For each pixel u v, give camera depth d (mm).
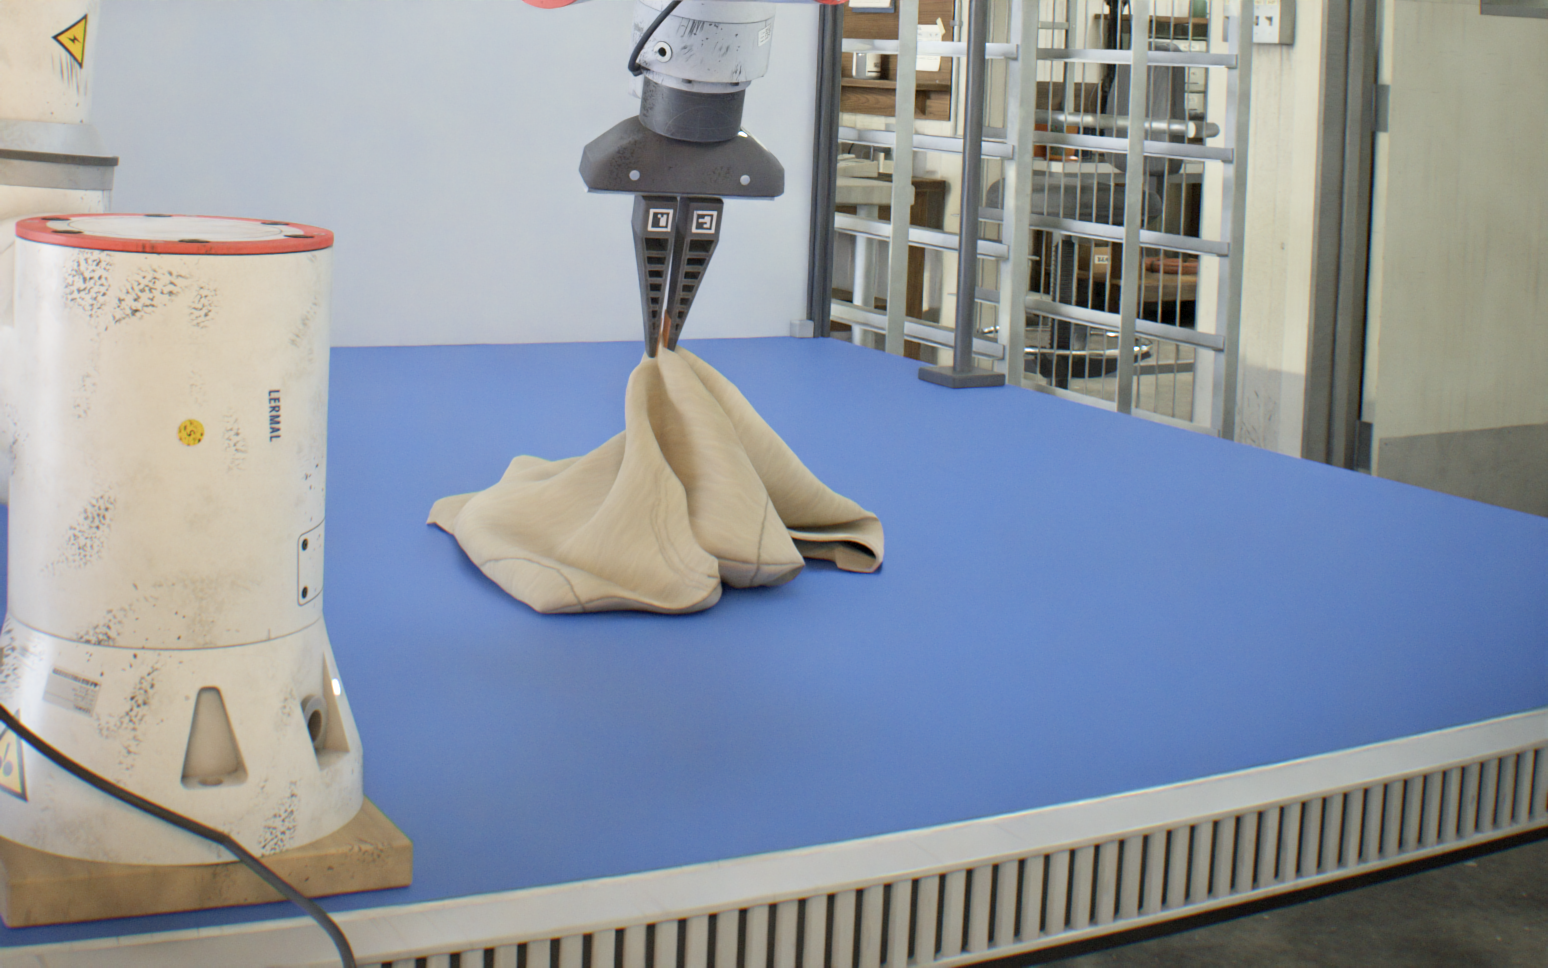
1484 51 5022
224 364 726
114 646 716
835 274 6657
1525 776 955
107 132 1958
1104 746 939
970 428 1769
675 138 1205
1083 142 3137
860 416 1808
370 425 1658
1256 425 5014
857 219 3010
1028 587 1232
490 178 2140
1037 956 870
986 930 809
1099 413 1866
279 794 722
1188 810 863
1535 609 1195
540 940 719
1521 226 5084
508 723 940
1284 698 1017
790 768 896
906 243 2611
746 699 994
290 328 746
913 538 1351
